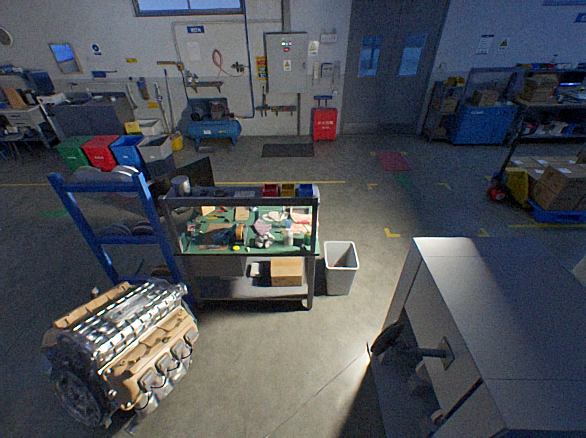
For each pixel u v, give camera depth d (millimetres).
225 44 5043
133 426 1763
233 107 5718
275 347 2408
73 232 3672
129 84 5492
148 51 5137
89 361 1577
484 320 1193
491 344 1112
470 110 5016
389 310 2012
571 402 950
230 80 5408
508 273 1388
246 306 2734
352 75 5308
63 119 5382
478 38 4905
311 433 1930
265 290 2648
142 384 1659
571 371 1027
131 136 4694
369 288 2868
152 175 4662
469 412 1094
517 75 4913
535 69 4957
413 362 2206
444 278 1373
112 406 1686
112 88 5544
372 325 2548
